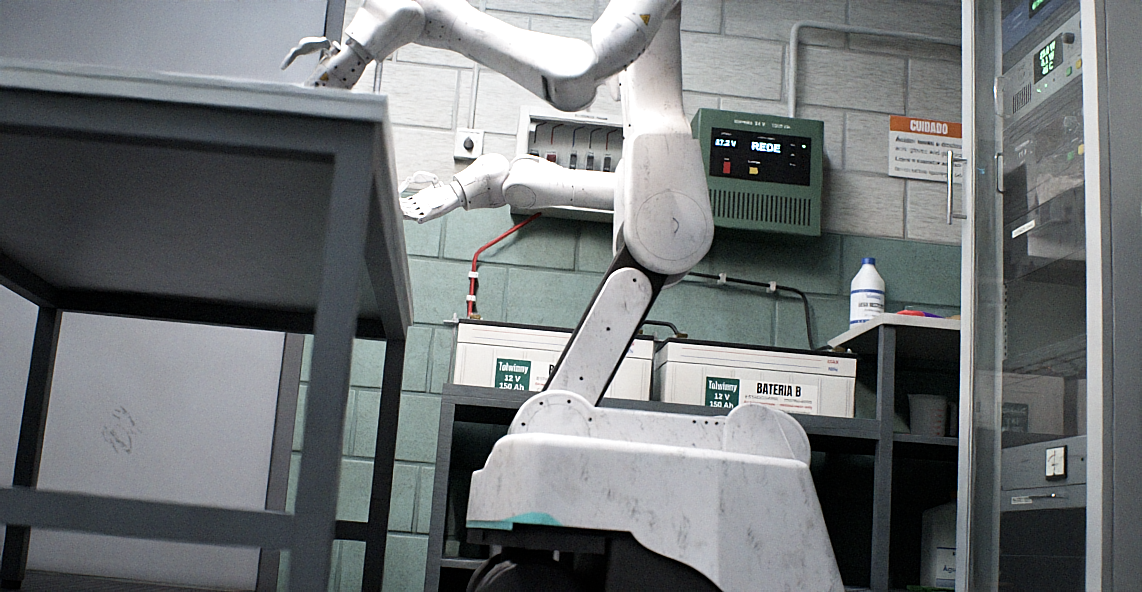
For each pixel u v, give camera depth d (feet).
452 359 10.652
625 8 6.509
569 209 11.507
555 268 11.758
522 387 10.296
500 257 11.727
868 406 11.751
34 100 4.684
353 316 4.641
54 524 4.395
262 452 11.197
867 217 12.112
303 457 4.522
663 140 7.076
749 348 10.524
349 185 4.731
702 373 10.454
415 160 11.839
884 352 10.221
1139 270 6.737
